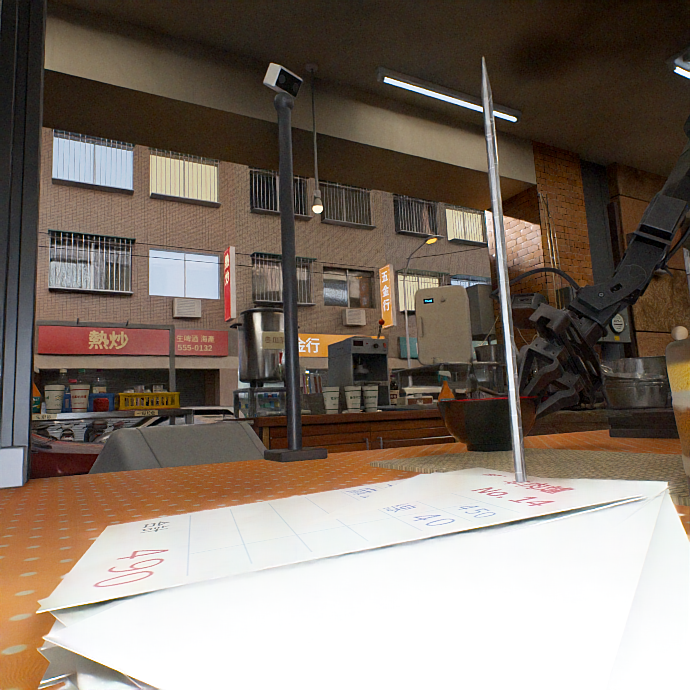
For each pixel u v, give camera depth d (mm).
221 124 3147
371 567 91
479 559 90
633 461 419
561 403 622
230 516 143
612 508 113
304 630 70
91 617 80
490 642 62
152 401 3119
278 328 2749
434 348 3605
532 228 4232
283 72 686
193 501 341
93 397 2740
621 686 56
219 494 368
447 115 3843
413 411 2774
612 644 60
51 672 79
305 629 70
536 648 60
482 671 57
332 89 3389
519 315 689
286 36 2969
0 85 542
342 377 3010
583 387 640
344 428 2589
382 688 55
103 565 106
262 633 70
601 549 90
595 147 4429
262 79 3155
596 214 4620
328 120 3340
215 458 987
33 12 567
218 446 1022
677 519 107
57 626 84
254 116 3094
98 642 71
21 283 526
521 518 107
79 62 2667
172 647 68
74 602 85
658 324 4669
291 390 641
